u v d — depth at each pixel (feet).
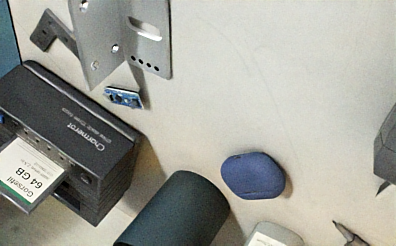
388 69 0.957
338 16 0.940
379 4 0.879
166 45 1.243
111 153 1.537
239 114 1.292
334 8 0.933
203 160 1.535
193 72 1.281
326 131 1.160
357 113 1.073
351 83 1.028
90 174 1.491
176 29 1.208
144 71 1.394
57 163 1.577
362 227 1.326
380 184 1.179
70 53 1.543
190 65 1.269
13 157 1.576
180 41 1.229
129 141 1.576
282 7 0.996
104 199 1.649
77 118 1.579
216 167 1.521
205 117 1.381
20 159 1.578
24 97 1.577
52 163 1.596
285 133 1.243
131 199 2.029
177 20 1.185
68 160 1.512
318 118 1.146
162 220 1.474
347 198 1.280
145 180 1.844
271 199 1.473
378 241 1.328
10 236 2.049
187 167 1.615
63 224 2.114
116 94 1.487
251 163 1.304
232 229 1.729
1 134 1.681
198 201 1.536
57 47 1.561
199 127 1.429
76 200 1.799
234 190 1.409
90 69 1.255
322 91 1.085
